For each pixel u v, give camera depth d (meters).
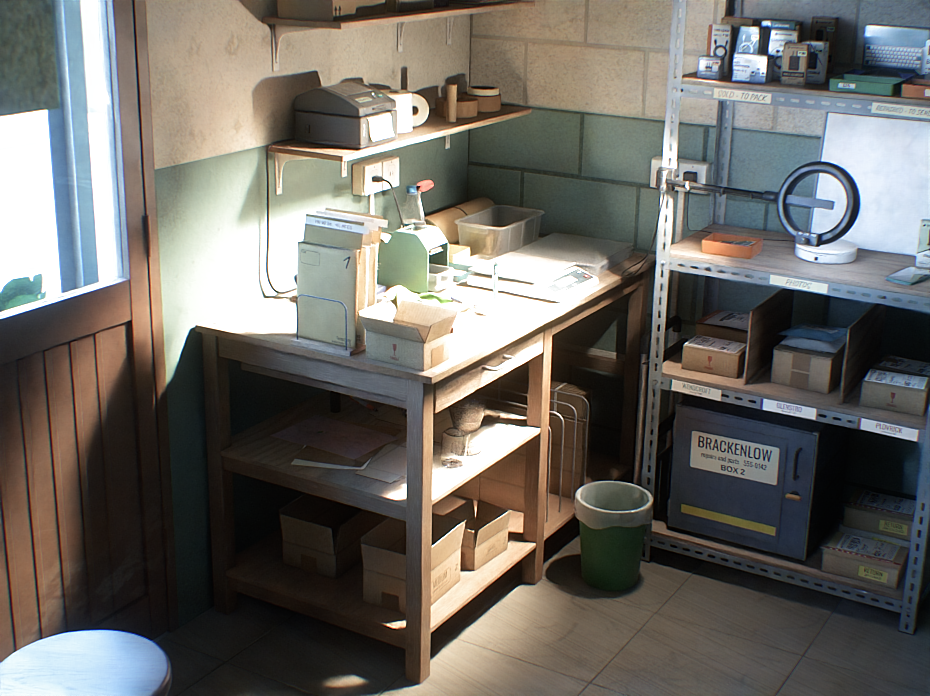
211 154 3.285
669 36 3.890
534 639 3.480
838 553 3.621
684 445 3.766
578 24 4.028
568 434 3.936
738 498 3.722
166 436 3.325
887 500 3.805
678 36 3.439
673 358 3.833
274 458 3.379
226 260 3.403
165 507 3.369
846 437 3.852
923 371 3.582
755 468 3.671
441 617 3.320
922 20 3.524
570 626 3.545
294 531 3.510
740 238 3.658
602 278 3.803
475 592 3.444
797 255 3.570
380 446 3.451
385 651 3.411
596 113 4.074
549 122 4.162
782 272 3.463
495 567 3.573
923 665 3.396
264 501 3.724
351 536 3.517
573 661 3.384
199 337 3.366
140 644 2.215
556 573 3.823
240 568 3.541
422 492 3.113
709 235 3.660
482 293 3.636
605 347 4.267
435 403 3.093
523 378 4.216
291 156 3.478
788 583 3.791
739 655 3.424
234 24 3.273
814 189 3.752
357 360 3.094
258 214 3.481
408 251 3.593
